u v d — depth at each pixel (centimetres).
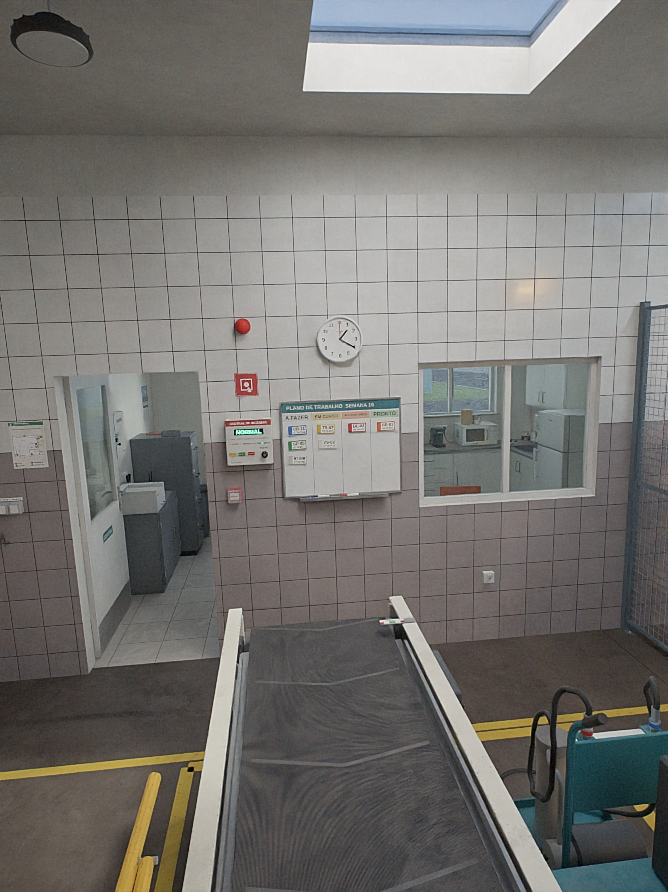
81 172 334.9
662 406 400.0
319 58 283.6
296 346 365.6
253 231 350.8
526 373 752.2
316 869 130.3
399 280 365.4
